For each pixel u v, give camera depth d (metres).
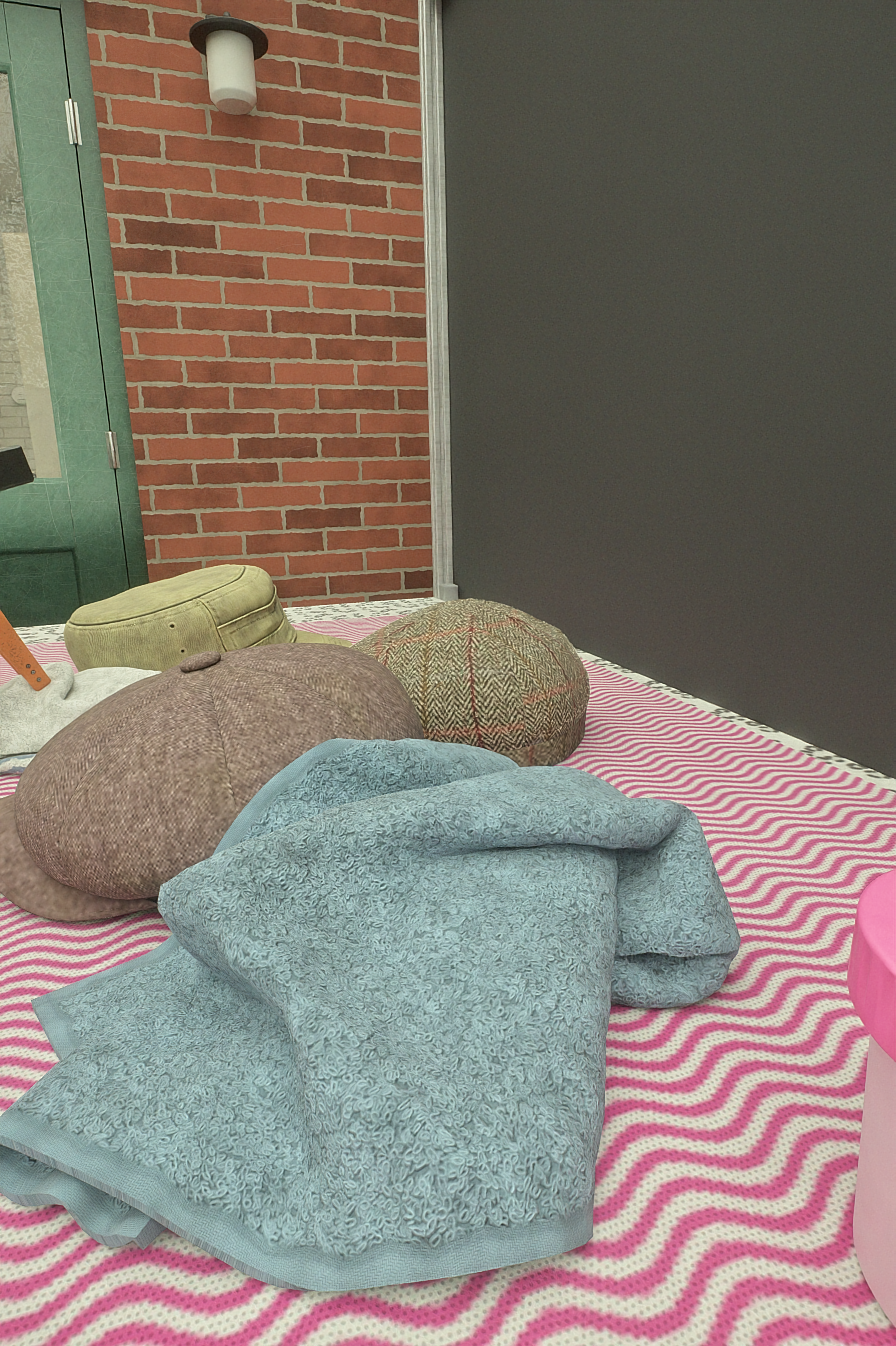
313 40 1.835
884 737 0.533
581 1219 0.208
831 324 0.540
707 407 0.675
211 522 2.012
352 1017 0.239
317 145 1.890
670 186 0.691
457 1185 0.202
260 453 2.013
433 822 0.304
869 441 0.520
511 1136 0.215
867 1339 0.185
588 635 0.922
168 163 1.795
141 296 1.840
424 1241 0.196
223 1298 0.199
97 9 1.683
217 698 0.384
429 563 2.237
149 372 1.883
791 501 0.593
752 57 0.582
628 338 0.779
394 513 2.169
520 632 0.589
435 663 0.555
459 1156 0.207
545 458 0.982
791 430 0.585
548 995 0.254
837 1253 0.206
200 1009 0.287
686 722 0.656
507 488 1.106
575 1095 0.232
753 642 0.650
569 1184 0.211
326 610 1.281
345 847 0.299
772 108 0.569
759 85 0.579
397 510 2.169
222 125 1.814
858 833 0.448
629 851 0.348
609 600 0.867
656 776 0.540
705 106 0.637
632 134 0.737
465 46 1.088
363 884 0.295
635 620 0.820
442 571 1.362
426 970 0.266
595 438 0.860
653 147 0.708
